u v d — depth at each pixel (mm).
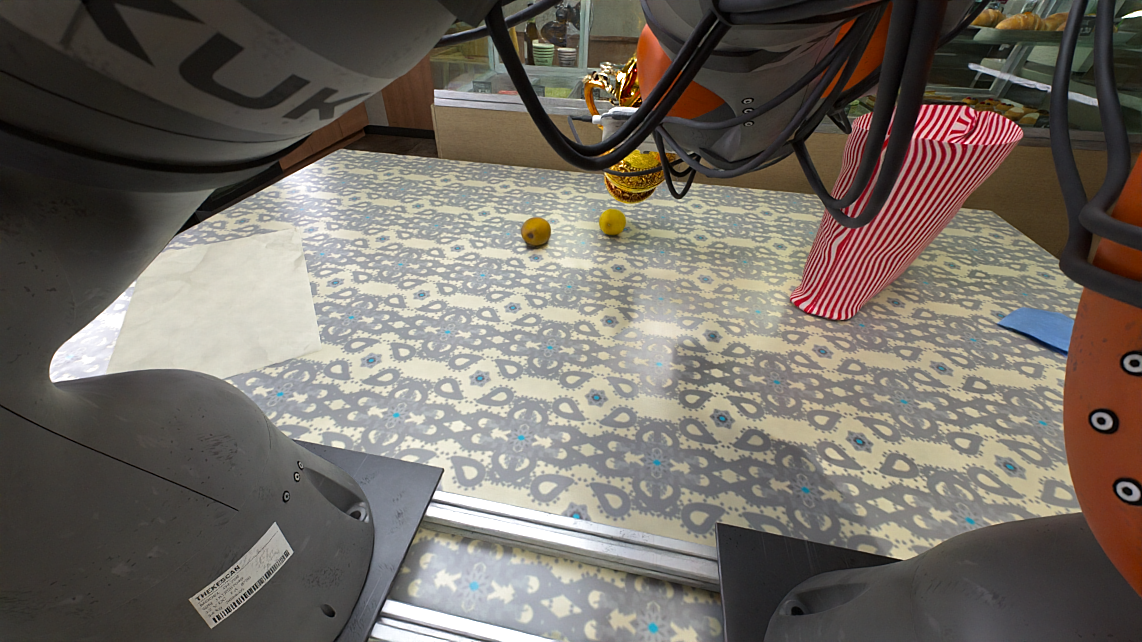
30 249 170
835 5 128
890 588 279
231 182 151
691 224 1047
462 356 673
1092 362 130
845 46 243
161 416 253
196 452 259
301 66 100
